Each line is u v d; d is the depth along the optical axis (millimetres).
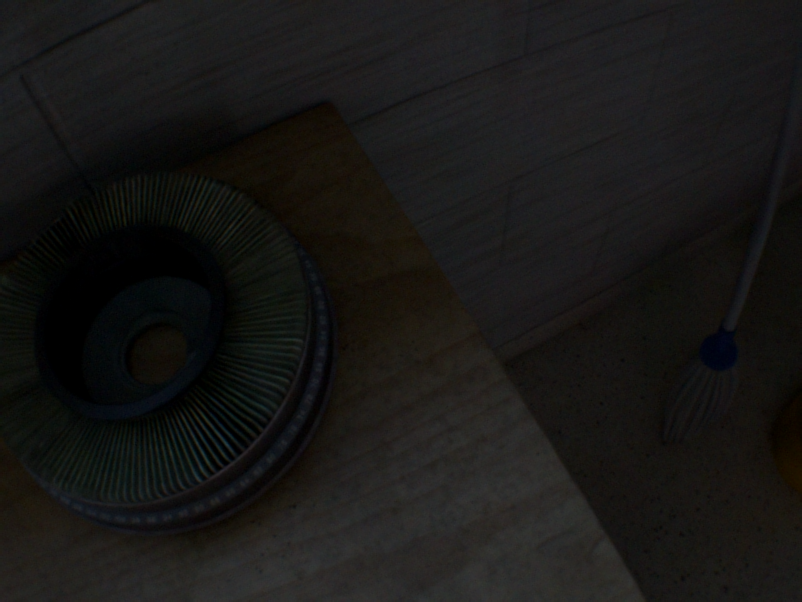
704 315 1378
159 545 396
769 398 1281
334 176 518
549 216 938
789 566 1115
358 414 431
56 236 441
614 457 1255
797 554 1124
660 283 1420
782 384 1292
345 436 425
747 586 1109
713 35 750
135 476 363
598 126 804
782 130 717
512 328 1229
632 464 1245
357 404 434
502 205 851
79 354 444
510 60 629
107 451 373
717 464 1229
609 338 1369
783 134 719
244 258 430
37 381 397
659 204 1101
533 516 395
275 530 399
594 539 385
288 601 378
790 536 1143
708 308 1385
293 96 541
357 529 397
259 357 393
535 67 655
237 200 441
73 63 408
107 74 431
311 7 473
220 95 502
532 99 697
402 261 480
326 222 499
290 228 498
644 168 961
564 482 403
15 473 420
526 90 680
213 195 446
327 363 427
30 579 384
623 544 1175
